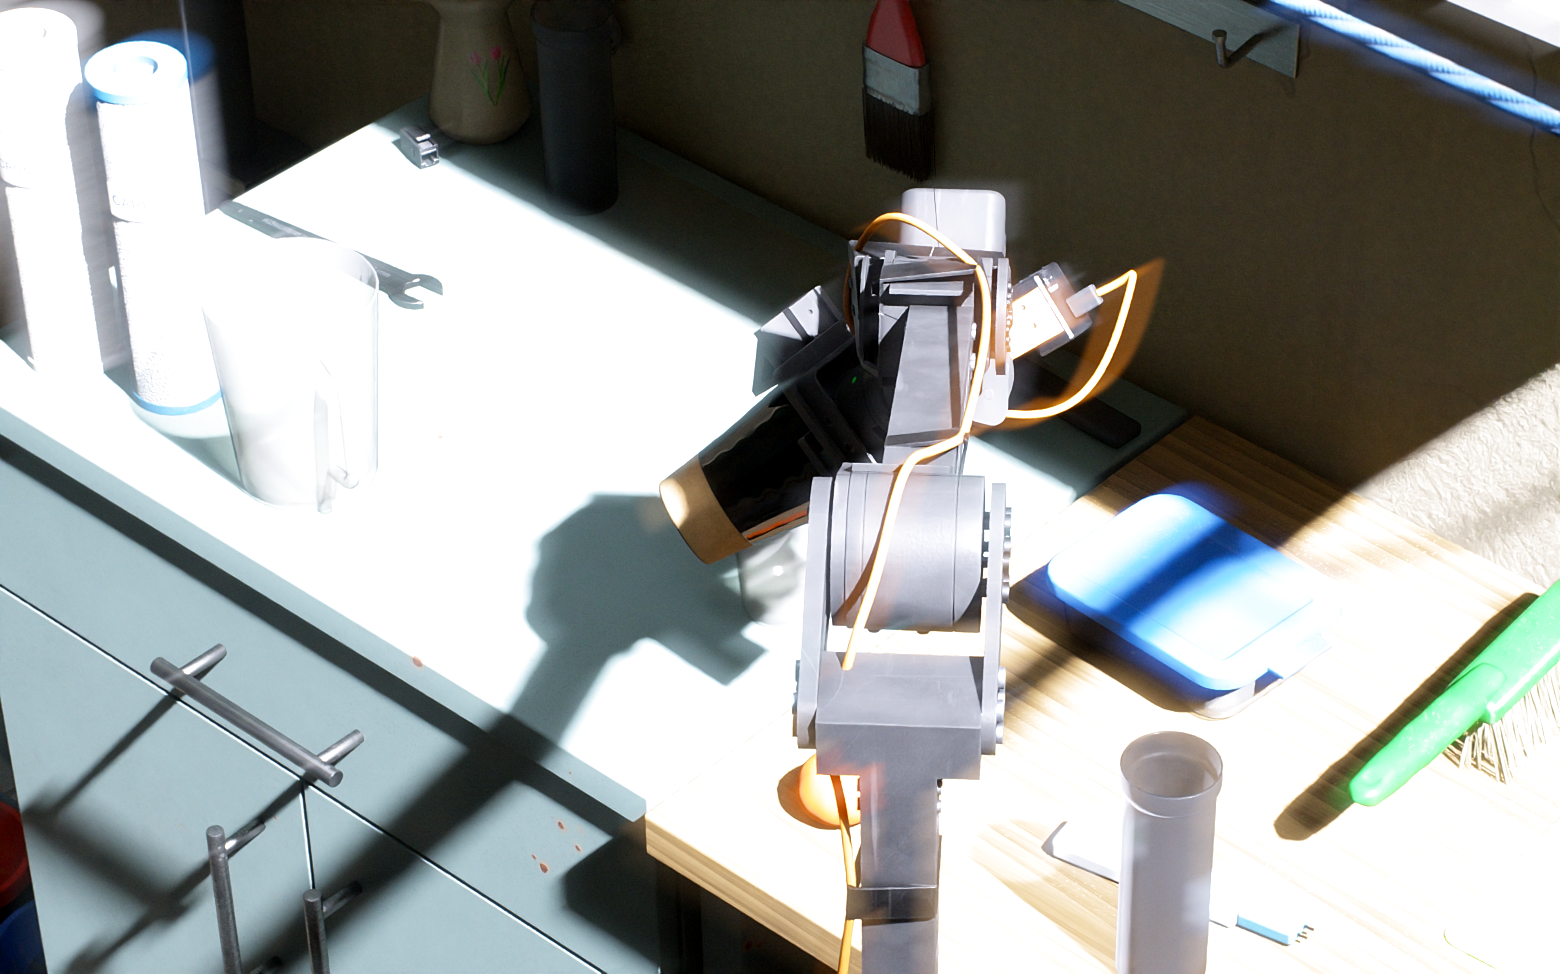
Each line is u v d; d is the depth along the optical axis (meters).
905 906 1.810
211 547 2.688
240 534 2.676
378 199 2.970
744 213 2.954
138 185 2.662
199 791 2.869
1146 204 2.725
